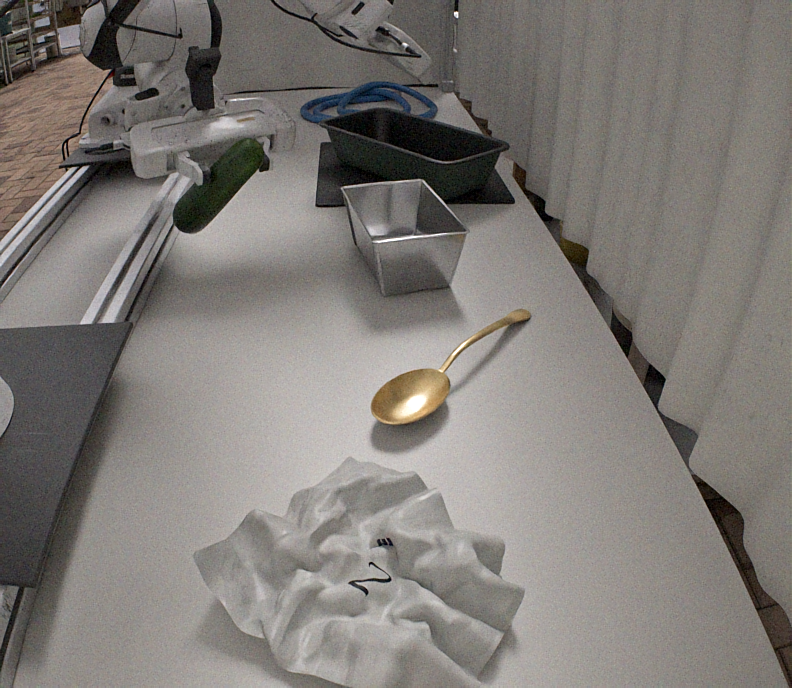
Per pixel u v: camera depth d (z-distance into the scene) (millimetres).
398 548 394
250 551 406
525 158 1020
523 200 920
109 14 599
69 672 328
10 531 362
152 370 583
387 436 516
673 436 1239
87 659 338
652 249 574
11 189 3157
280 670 345
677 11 470
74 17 7972
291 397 555
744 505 431
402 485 444
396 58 792
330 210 881
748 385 407
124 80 982
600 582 396
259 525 409
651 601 380
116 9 587
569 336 633
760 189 391
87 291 706
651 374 1389
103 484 463
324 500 418
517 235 821
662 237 548
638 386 567
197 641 358
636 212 610
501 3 1008
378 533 406
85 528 426
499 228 837
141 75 759
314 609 373
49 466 414
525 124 992
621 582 394
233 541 408
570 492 464
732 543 1280
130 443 502
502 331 639
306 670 333
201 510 448
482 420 531
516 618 376
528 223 853
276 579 391
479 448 504
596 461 490
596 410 540
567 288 711
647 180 579
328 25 786
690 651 344
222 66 1465
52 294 702
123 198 943
